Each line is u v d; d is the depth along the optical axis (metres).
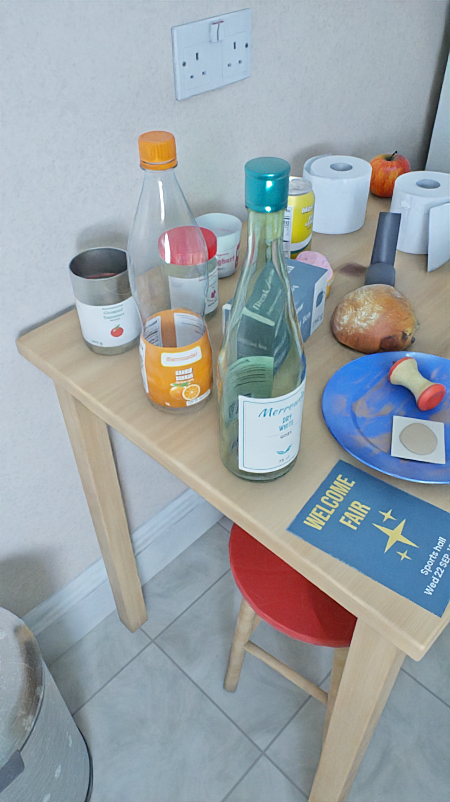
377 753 1.098
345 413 0.651
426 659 1.220
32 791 0.829
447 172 1.285
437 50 1.235
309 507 0.576
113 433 1.063
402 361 0.666
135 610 1.232
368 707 0.652
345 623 0.810
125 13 0.711
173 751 1.109
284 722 1.140
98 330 0.726
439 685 1.183
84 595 1.202
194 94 0.829
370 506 0.575
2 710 0.759
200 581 1.360
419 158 1.396
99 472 0.932
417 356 0.710
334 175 0.916
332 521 0.563
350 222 0.955
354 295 0.739
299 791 1.058
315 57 0.982
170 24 0.761
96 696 1.183
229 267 0.866
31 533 1.030
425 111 1.315
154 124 0.815
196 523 1.403
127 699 1.178
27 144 0.700
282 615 0.821
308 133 1.061
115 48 0.723
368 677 0.617
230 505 0.584
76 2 0.664
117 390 0.705
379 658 0.581
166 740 1.123
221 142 0.920
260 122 0.961
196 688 1.190
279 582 0.856
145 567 1.327
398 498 0.581
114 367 0.736
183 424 0.662
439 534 0.550
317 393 0.693
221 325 0.793
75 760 0.968
